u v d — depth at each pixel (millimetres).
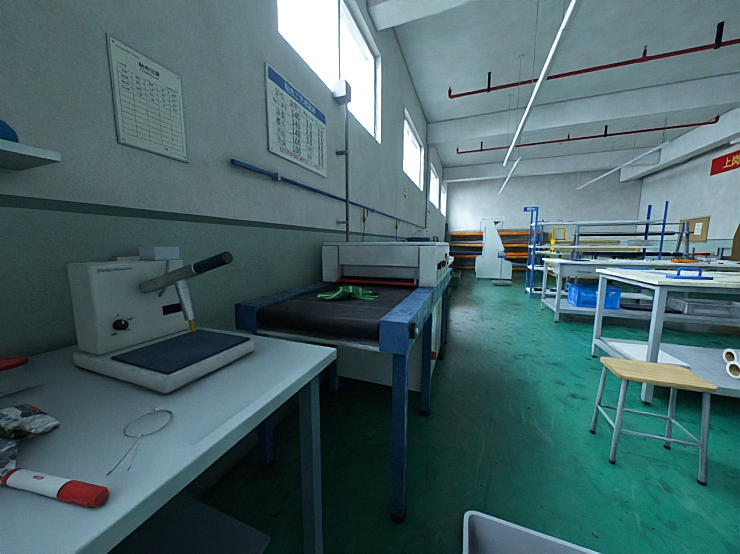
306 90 1731
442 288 1959
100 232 800
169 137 964
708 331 3312
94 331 572
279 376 570
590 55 3862
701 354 2137
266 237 1452
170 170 977
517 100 5069
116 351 604
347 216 2169
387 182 3458
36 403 474
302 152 1700
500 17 3213
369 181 2856
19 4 641
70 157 733
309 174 1805
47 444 377
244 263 1318
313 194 1862
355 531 1009
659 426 1588
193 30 1032
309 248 1846
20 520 273
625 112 4780
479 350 2726
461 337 3106
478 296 5542
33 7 661
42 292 696
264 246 1441
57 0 698
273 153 1473
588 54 3841
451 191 11502
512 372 2258
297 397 1781
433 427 1581
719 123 5659
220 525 840
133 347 627
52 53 694
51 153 565
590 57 3903
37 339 692
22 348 669
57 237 717
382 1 2520
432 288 1509
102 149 795
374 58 3022
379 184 3166
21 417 400
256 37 1324
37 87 673
